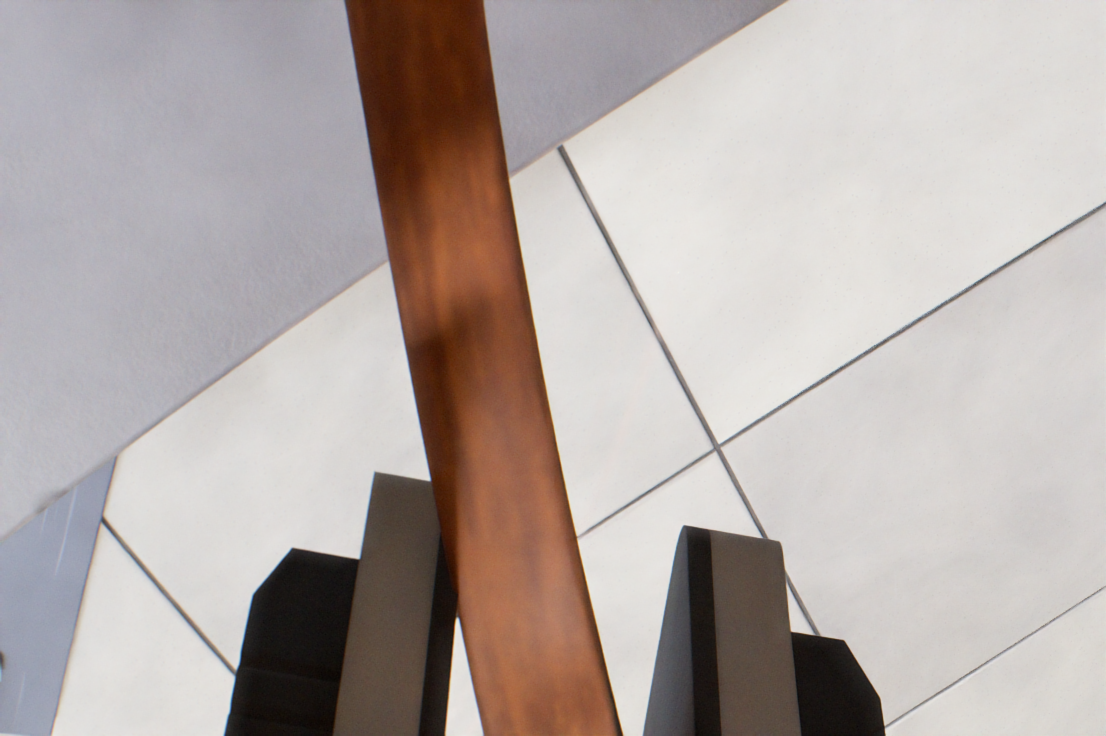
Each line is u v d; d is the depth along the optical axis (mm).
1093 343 1214
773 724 119
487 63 104
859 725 128
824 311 1099
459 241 108
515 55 278
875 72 1007
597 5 280
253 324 286
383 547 120
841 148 1029
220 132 262
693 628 124
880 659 1320
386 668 112
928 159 1061
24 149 247
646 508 1133
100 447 285
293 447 984
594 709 127
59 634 964
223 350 286
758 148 1005
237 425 958
